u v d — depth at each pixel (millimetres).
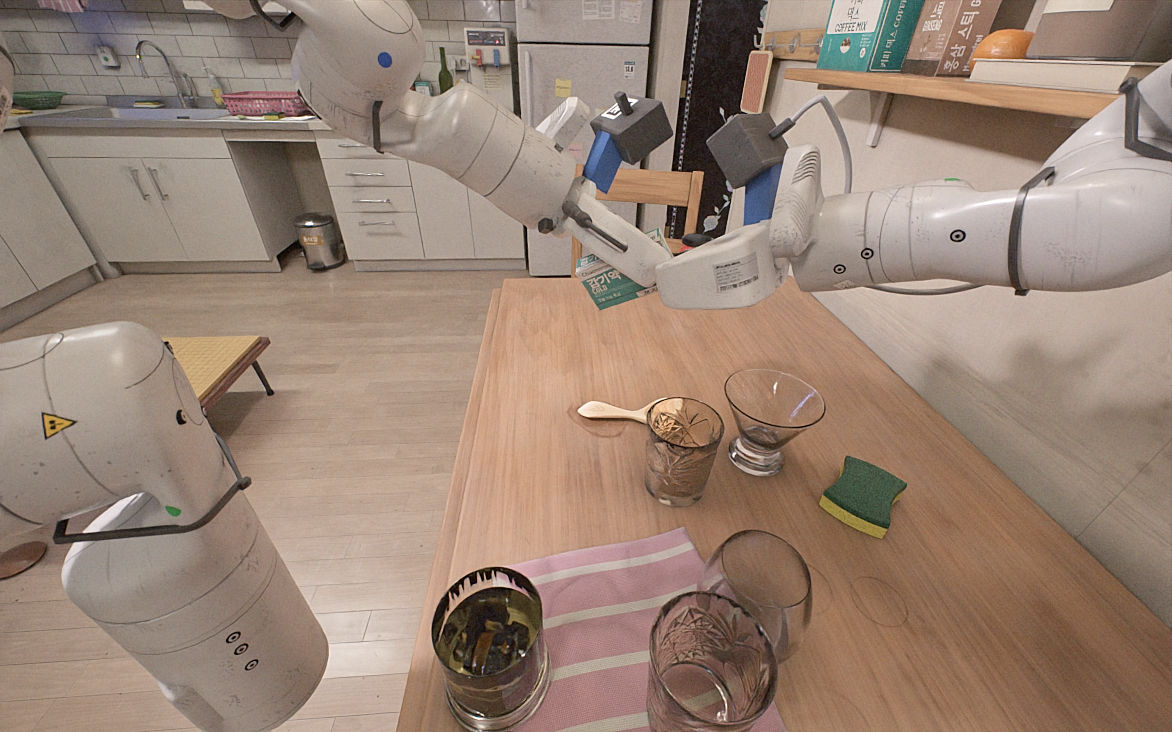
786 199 331
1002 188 639
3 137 2226
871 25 716
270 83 2754
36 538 1323
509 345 852
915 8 695
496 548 507
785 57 1180
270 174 2802
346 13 279
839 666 416
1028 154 603
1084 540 550
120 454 222
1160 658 427
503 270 2971
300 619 368
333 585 1225
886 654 425
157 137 2384
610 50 2210
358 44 287
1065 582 487
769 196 383
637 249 381
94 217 2572
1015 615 457
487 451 628
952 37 597
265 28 2612
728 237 436
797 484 591
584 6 2110
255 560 315
